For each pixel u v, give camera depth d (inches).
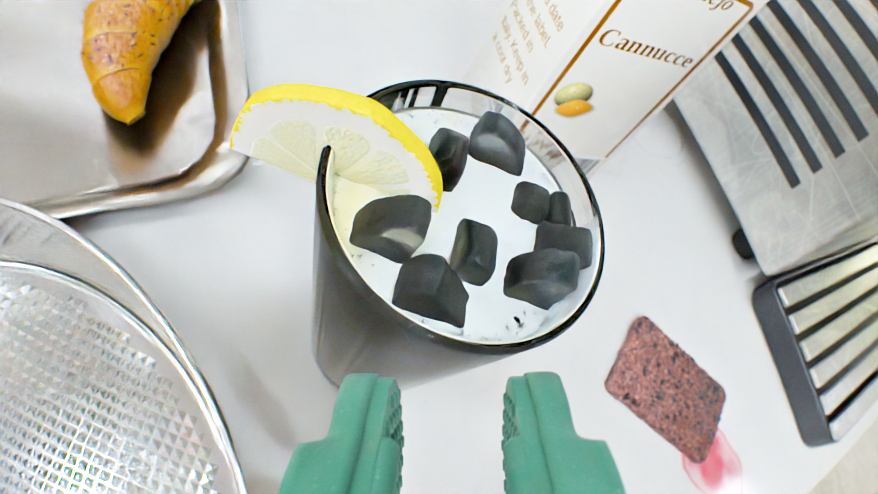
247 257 10.23
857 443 69.22
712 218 16.83
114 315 8.19
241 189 10.83
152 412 7.77
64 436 6.94
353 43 14.06
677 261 15.09
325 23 14.03
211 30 12.12
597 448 2.97
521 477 2.82
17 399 6.80
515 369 11.42
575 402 11.61
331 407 9.57
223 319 9.49
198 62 11.65
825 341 14.47
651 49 9.14
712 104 15.48
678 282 14.70
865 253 18.60
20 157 8.83
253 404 9.02
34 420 6.80
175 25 10.80
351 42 14.05
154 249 9.50
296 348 9.82
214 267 9.86
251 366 9.32
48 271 7.86
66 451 6.85
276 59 12.79
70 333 7.69
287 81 12.60
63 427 6.98
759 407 13.84
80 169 9.34
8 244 7.02
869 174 11.05
